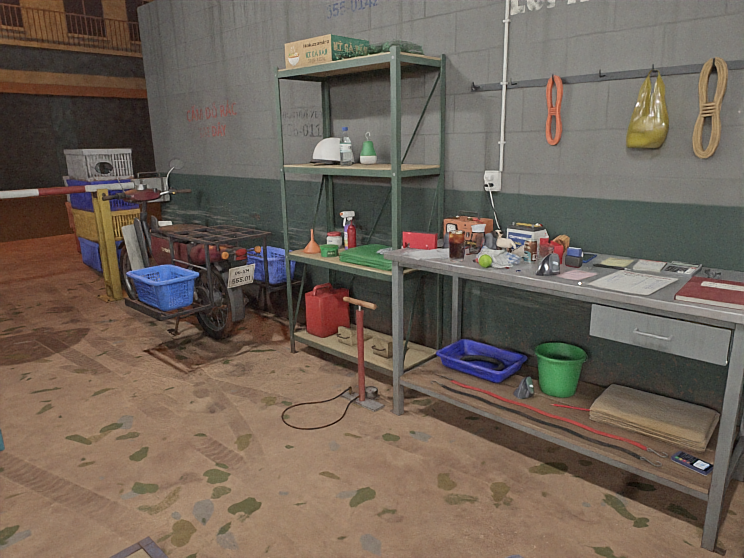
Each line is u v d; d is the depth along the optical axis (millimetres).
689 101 2099
